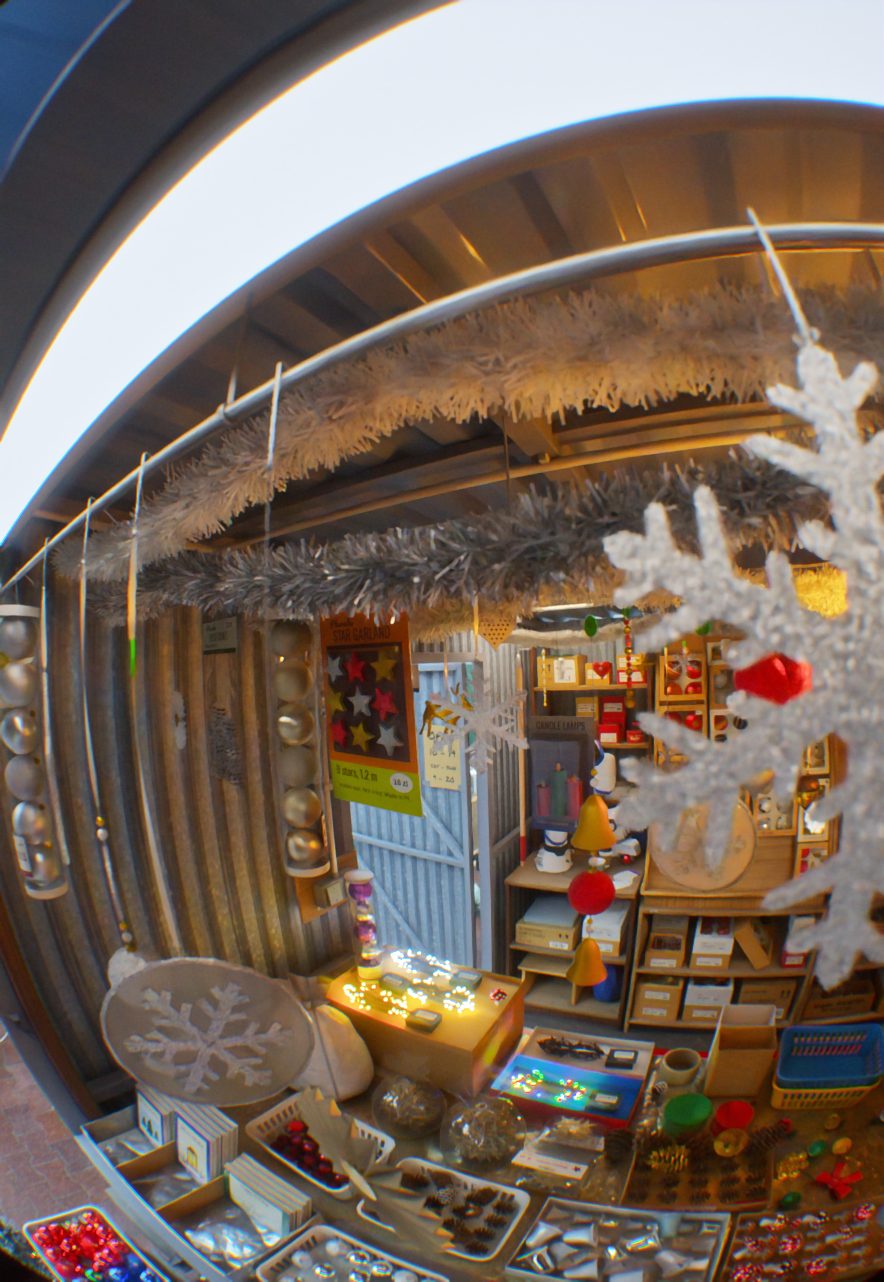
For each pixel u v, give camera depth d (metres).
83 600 0.281
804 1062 0.555
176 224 0.113
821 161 0.154
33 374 0.186
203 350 0.405
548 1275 0.208
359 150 0.095
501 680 2.444
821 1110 0.409
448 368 0.263
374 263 0.275
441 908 2.188
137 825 0.804
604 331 0.201
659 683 2.243
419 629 0.768
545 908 2.282
